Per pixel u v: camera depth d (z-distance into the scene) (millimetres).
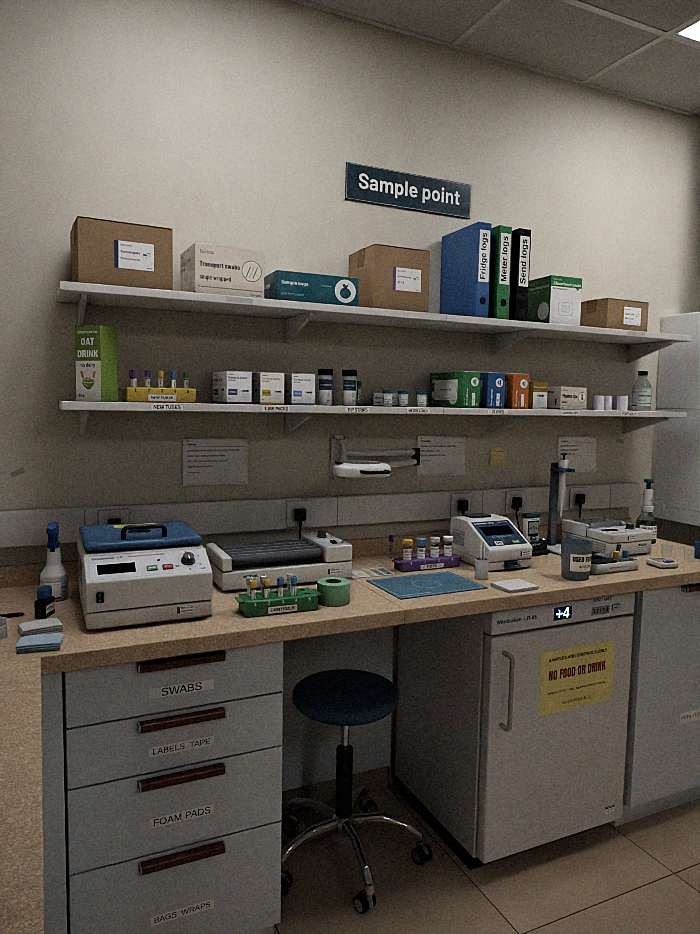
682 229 2942
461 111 2422
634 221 2820
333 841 2222
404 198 2348
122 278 1770
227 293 1899
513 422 2463
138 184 1984
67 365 1946
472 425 2565
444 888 2017
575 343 2743
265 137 2130
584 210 2701
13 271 1866
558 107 2602
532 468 2707
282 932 1838
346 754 2084
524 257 2296
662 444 2937
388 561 2316
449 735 2170
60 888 1488
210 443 2138
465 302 2286
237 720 1639
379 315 2070
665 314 2944
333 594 1786
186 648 1540
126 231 1764
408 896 1981
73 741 1480
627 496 2877
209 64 2038
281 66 2132
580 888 2028
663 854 2190
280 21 2118
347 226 2275
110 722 1512
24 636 1475
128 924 1569
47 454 1945
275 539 2266
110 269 1754
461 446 2546
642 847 2223
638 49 2371
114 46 1923
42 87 1856
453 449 2532
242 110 2092
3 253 1852
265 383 1980
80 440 1979
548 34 2293
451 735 2159
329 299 2026
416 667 2353
